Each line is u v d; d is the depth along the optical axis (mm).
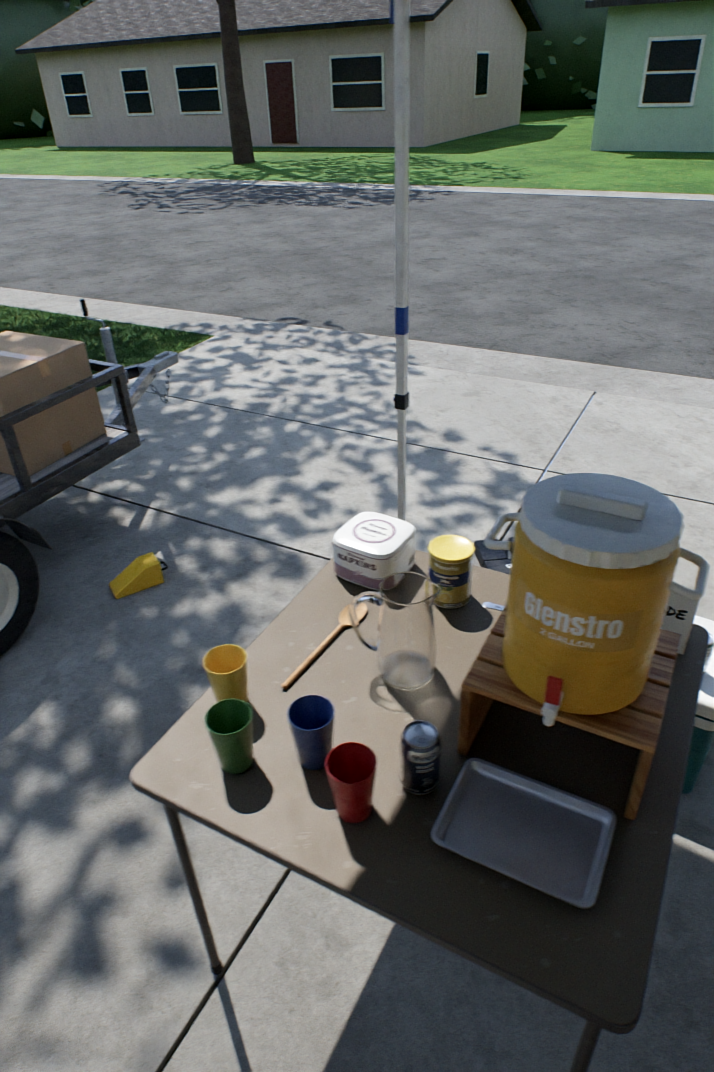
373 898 1032
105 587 2898
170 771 1237
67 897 1795
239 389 4675
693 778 1936
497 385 4562
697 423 3979
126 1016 1559
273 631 1538
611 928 982
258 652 1484
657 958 1618
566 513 999
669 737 1256
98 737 2234
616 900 1015
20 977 1636
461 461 3702
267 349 5337
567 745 1251
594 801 1153
